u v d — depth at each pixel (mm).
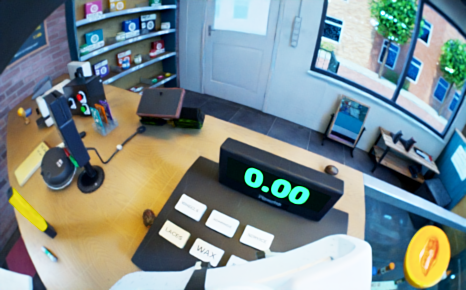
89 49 1150
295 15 1572
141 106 435
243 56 2164
